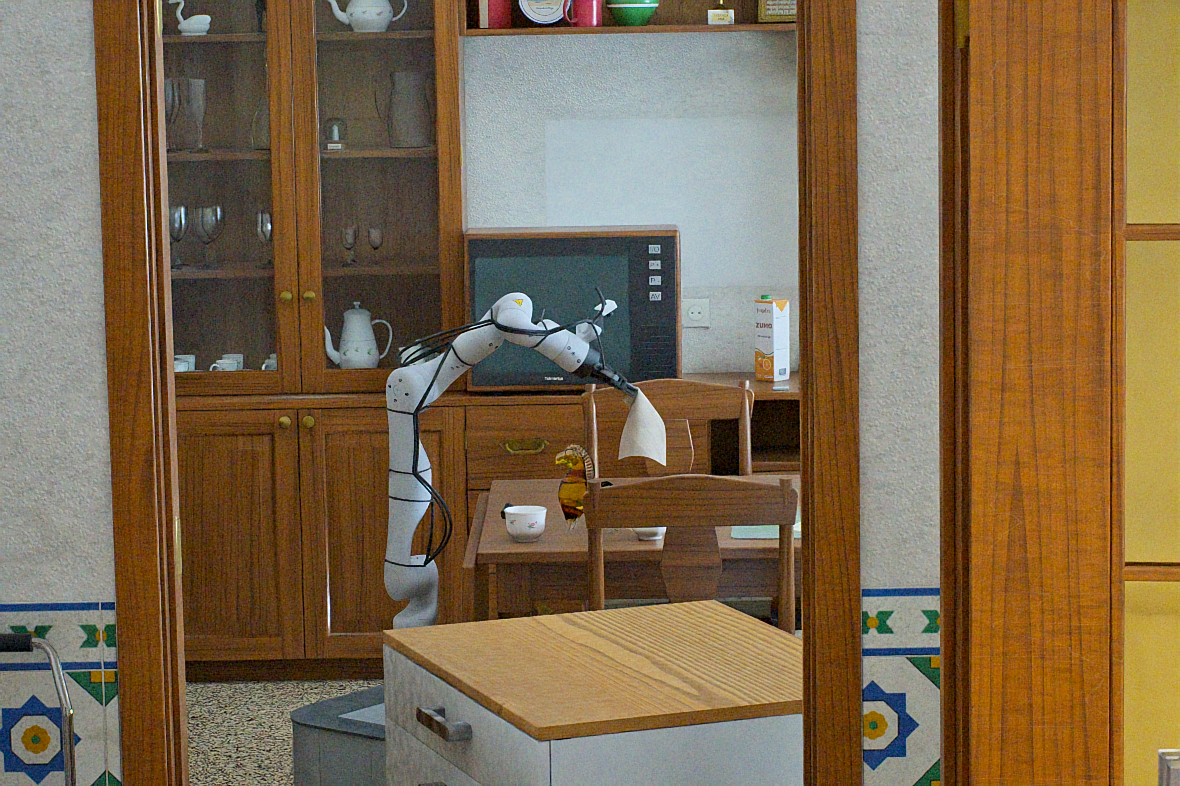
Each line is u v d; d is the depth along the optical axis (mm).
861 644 4350
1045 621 2437
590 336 6423
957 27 2437
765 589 6073
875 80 4250
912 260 4283
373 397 8219
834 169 4256
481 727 4693
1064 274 2399
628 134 8549
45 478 4325
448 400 8184
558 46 8518
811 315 4293
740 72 8526
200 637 8272
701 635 5076
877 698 4358
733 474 8588
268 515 8232
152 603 4337
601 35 8514
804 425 4346
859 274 4285
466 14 8271
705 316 8608
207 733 7756
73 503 4329
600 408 7146
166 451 4352
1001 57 2384
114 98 4245
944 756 2573
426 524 8230
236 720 7891
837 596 4334
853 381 4294
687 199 8572
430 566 6615
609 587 6073
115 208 4264
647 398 7146
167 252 4439
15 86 4253
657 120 8544
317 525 8229
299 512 8225
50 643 4307
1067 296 2401
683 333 8621
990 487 2429
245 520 8229
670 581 5762
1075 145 2385
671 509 5721
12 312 4294
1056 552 2428
